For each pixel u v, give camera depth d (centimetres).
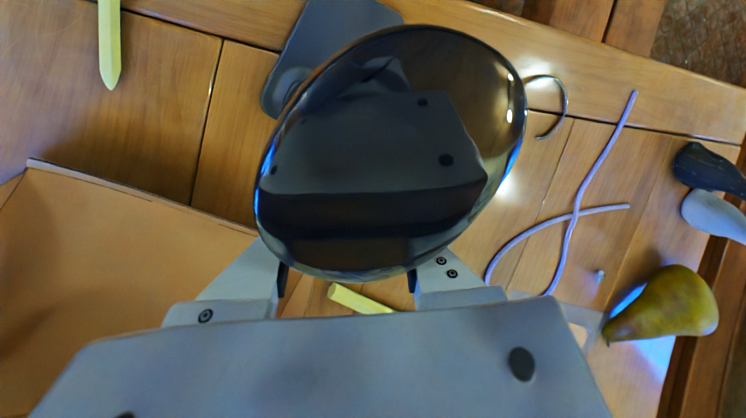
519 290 34.9
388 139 9.6
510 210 33.2
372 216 10.2
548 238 35.0
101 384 6.7
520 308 8.8
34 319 23.1
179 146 24.7
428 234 10.8
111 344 7.2
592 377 7.5
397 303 31.0
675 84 37.7
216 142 25.5
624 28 71.7
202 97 24.9
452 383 7.1
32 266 22.7
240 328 7.6
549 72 32.6
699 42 141.4
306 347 7.4
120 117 23.4
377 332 7.9
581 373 7.5
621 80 35.2
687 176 36.9
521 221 33.7
